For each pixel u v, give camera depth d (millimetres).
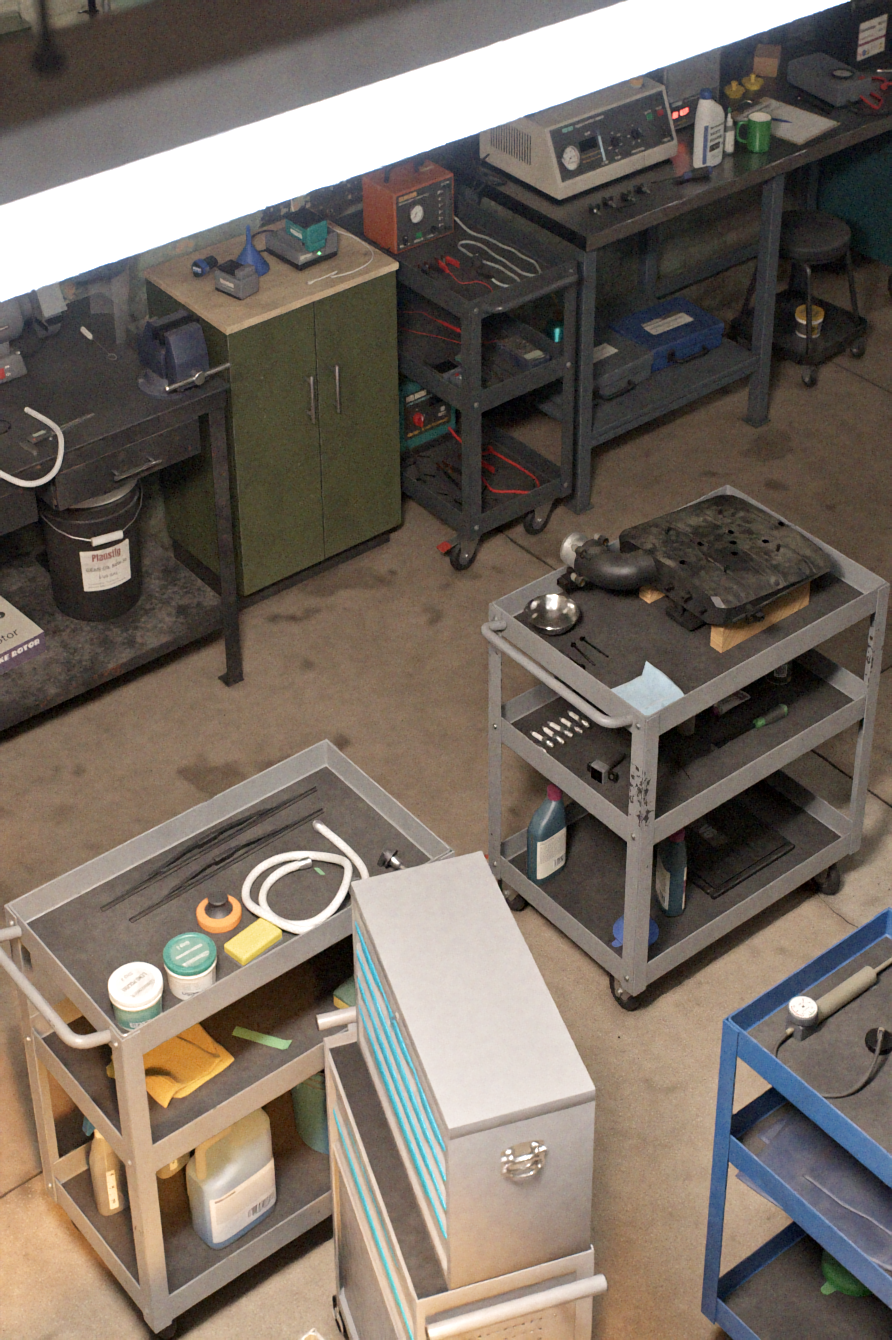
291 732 6207
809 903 5614
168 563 6483
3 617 6158
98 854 5799
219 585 6730
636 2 1389
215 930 4314
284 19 1253
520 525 7055
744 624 5060
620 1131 5012
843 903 5613
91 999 4091
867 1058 4031
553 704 5386
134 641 6169
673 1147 4972
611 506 7140
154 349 5803
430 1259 3773
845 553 6903
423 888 3964
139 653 6123
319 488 6615
